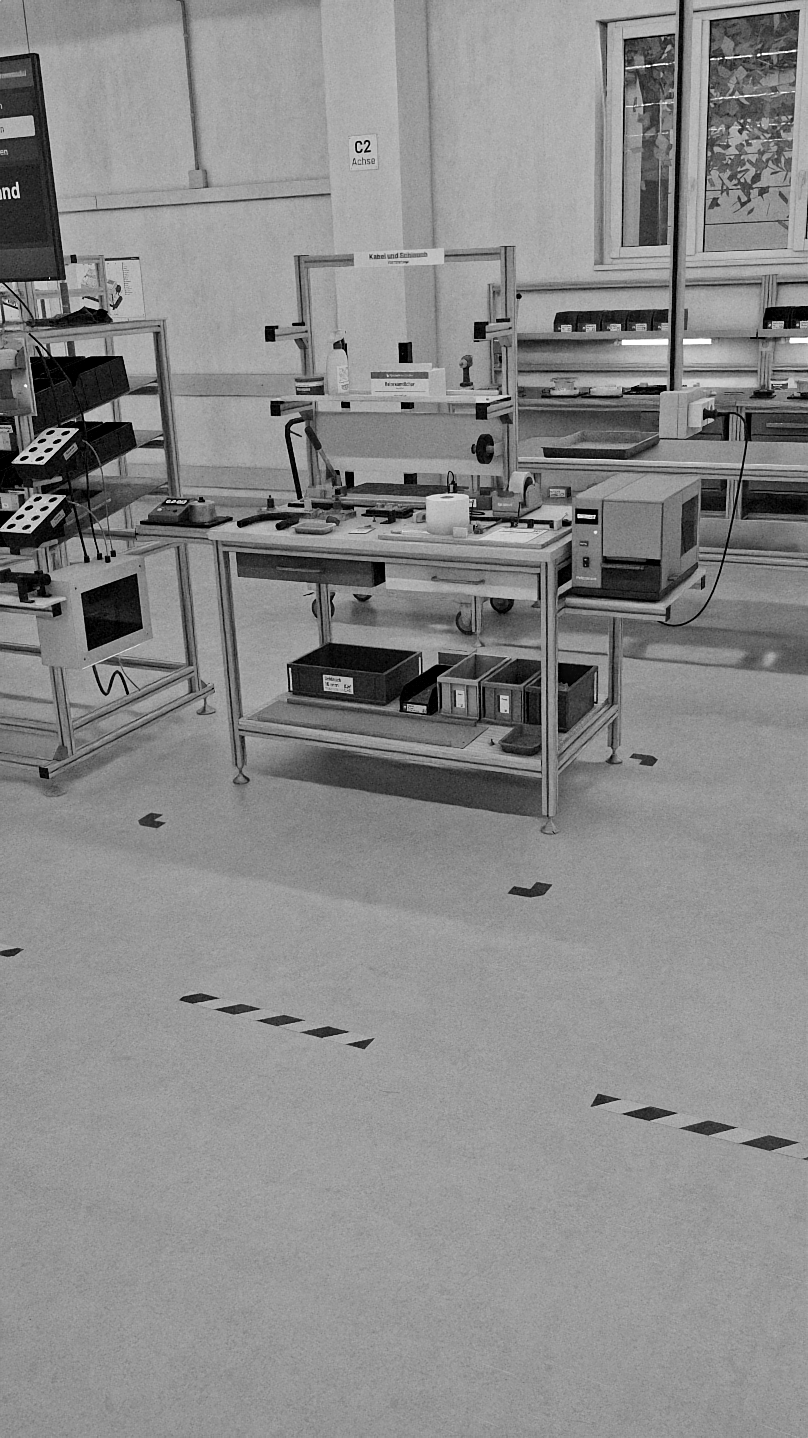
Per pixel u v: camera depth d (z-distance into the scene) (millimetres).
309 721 4463
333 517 4285
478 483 5859
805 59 7390
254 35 8697
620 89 7879
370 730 4309
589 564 3872
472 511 4173
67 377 4281
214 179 9161
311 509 4463
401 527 4147
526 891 3737
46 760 4598
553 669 3924
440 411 8946
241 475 9809
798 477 5218
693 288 7950
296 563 4260
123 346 9944
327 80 8102
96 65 9295
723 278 7790
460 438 4526
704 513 7808
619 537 3804
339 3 7918
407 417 4591
